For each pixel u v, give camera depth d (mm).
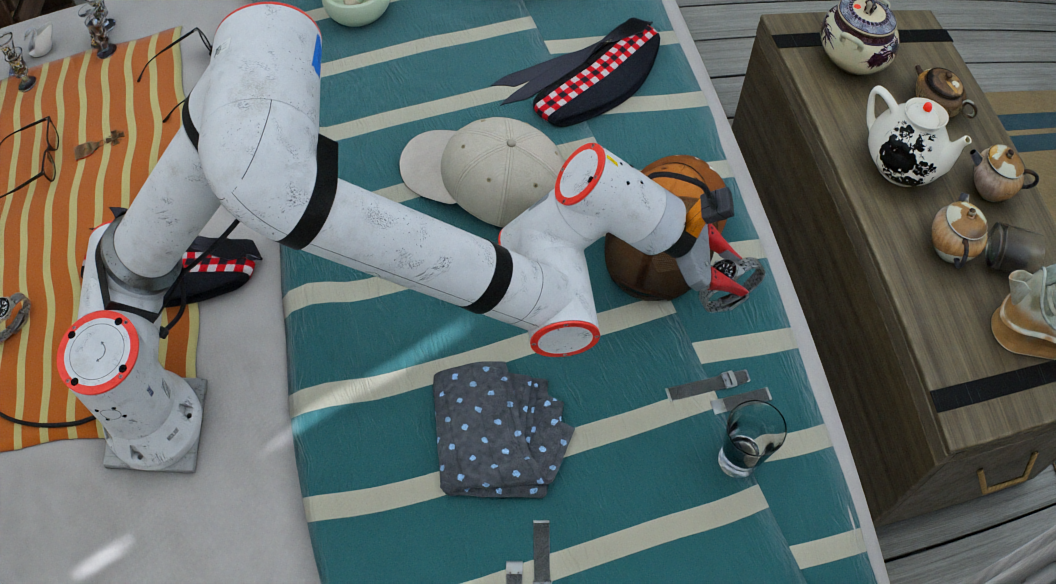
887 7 1645
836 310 1698
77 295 1318
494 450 1163
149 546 1118
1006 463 1494
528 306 986
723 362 1269
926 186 1581
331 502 1140
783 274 1356
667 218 1051
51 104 1540
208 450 1194
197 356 1269
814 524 1142
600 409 1229
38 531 1116
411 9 1644
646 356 1271
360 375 1245
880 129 1523
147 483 1165
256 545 1126
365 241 850
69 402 1222
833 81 1716
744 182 1443
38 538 1111
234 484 1170
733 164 1460
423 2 1654
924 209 1553
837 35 1642
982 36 2481
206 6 1671
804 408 1231
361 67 1562
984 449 1353
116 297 1064
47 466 1170
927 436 1389
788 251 1901
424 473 1179
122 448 1128
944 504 1655
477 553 1124
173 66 1578
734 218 1398
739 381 1249
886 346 1504
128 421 1066
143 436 1109
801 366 1265
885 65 1651
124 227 1028
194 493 1161
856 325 1617
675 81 1551
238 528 1137
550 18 1633
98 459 1180
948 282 1472
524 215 1095
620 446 1201
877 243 1512
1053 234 1532
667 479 1177
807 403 1235
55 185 1435
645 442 1204
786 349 1279
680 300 1321
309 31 879
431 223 906
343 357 1250
